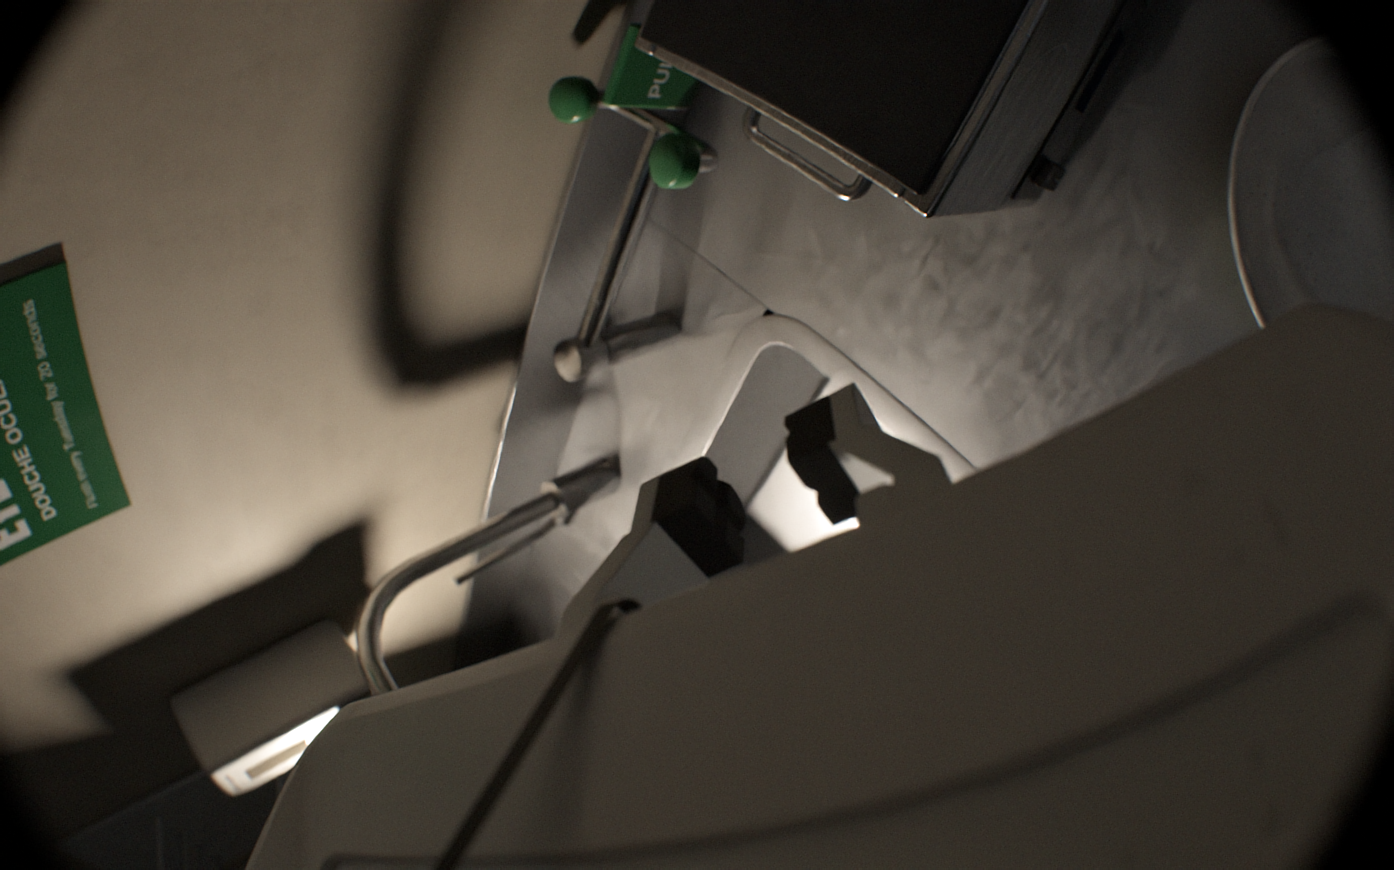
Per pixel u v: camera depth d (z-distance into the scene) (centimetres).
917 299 44.7
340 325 42.5
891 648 6.4
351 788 10.0
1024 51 18.4
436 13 30.6
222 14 21.4
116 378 30.0
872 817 5.4
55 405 26.6
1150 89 28.7
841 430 11.3
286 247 34.8
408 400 53.5
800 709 6.5
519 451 70.8
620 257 47.1
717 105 49.1
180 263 29.4
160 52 20.3
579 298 59.7
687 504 12.4
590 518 78.9
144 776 54.2
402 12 29.0
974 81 19.5
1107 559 5.5
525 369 61.4
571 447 76.6
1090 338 37.3
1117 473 6.1
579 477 69.5
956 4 18.6
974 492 7.3
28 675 33.5
